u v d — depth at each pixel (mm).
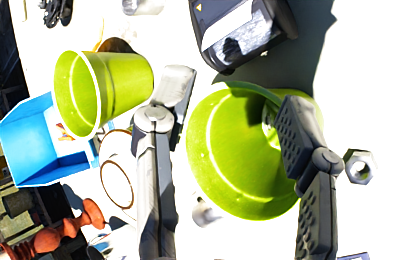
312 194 91
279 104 211
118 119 498
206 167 288
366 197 302
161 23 391
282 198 262
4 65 2981
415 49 234
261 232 396
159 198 69
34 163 627
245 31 272
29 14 607
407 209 276
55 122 633
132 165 348
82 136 373
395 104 260
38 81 647
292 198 246
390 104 263
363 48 264
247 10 251
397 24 237
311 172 99
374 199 297
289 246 377
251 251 416
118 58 379
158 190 71
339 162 98
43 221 2699
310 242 74
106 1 441
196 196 445
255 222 252
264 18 258
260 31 264
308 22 287
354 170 297
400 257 291
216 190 283
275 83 328
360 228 314
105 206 610
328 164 95
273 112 334
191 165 279
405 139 263
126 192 369
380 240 303
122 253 519
